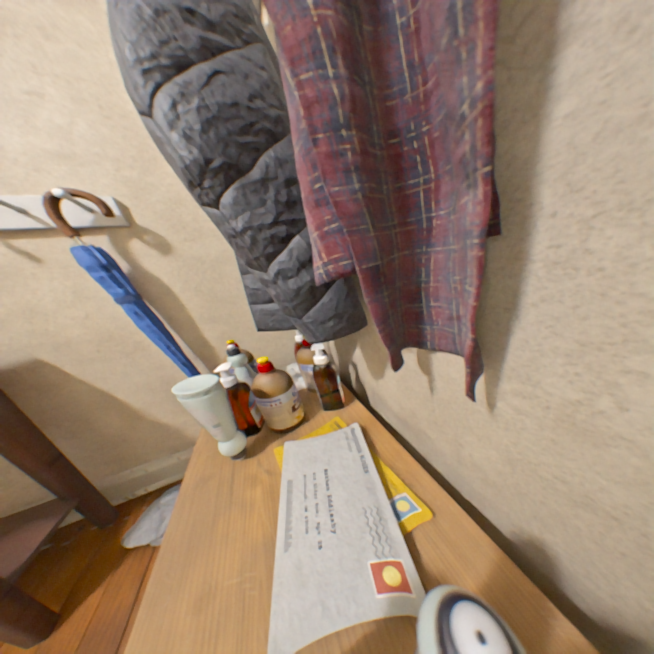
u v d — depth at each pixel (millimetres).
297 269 243
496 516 264
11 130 428
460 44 82
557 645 159
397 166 173
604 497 153
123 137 490
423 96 149
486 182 92
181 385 306
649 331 110
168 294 605
